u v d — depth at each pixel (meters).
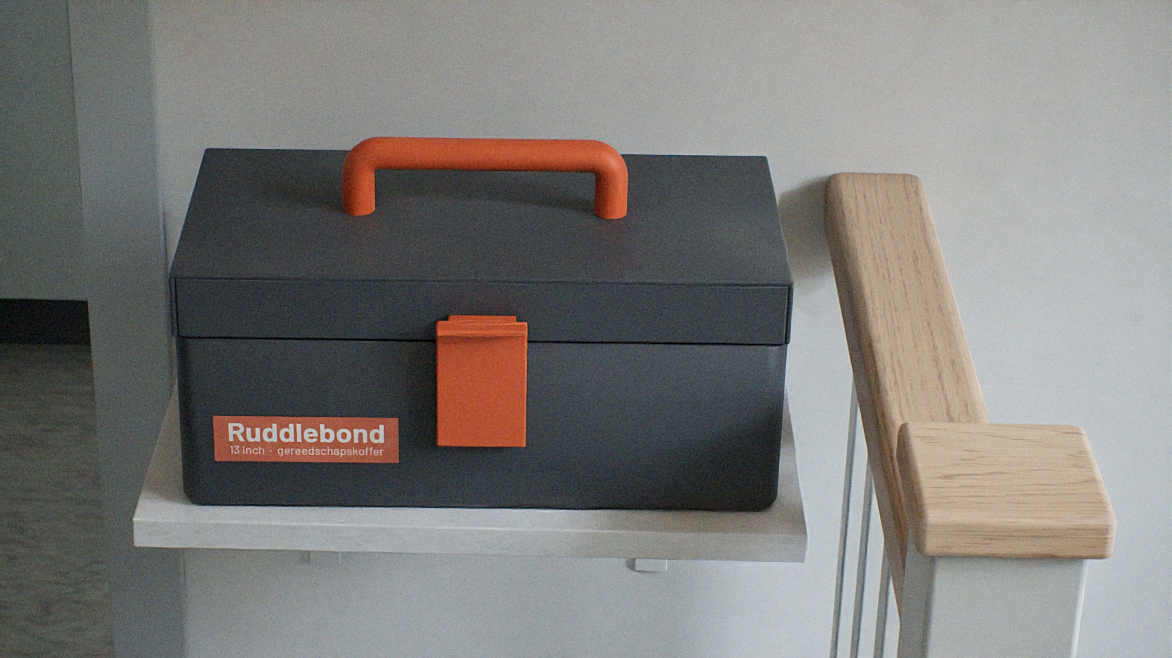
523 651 1.751
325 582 1.727
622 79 1.557
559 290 1.332
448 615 1.738
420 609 1.736
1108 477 1.683
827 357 1.644
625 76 1.556
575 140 1.385
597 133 1.573
